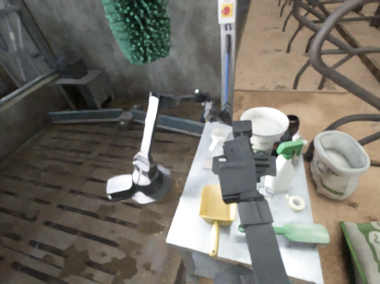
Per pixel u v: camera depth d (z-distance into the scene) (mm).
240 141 363
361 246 982
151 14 1359
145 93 3094
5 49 3292
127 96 3245
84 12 2471
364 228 1027
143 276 1370
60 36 2813
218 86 2653
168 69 2689
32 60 2772
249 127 460
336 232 1213
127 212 1751
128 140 2480
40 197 2007
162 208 1733
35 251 1607
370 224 1030
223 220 689
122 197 891
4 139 2505
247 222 290
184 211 811
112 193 869
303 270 615
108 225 1686
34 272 1497
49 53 2966
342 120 1341
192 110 2772
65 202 1920
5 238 1727
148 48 1446
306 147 1733
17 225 1805
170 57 2561
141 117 2585
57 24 2694
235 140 368
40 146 2652
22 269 1525
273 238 277
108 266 1449
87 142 2576
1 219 1877
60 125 2954
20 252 1624
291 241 646
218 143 1072
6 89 3716
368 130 1778
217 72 2521
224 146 376
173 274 1358
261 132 937
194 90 2802
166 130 2502
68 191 2015
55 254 1572
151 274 1376
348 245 1026
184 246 714
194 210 809
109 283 1371
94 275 1420
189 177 933
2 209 1971
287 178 745
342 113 1989
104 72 2995
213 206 807
